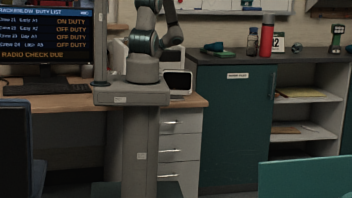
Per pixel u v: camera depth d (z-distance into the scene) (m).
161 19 3.199
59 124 3.060
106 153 3.182
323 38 3.573
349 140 3.377
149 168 2.320
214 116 3.044
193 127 2.712
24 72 3.047
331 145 3.461
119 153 2.754
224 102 3.038
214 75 2.970
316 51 3.364
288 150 3.624
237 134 3.124
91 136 3.139
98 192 2.538
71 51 2.879
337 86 3.374
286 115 3.648
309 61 3.115
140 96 2.159
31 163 2.044
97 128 3.136
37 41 2.813
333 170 1.804
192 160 2.775
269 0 3.359
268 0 3.357
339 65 3.347
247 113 3.104
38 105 2.440
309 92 3.402
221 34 3.344
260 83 3.073
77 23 2.847
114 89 2.140
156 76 2.255
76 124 3.090
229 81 3.009
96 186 2.602
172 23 2.663
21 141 1.972
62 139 3.091
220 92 3.012
